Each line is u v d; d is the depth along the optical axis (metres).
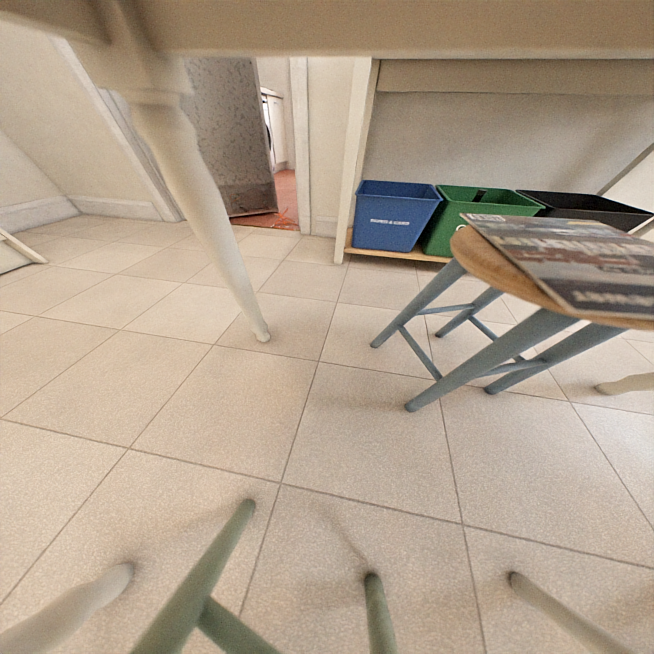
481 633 0.283
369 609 0.256
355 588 0.308
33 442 0.435
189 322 0.708
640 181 0.838
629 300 0.171
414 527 0.357
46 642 0.208
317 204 1.146
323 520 0.360
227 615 0.177
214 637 0.167
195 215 0.283
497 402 0.527
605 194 0.843
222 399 0.513
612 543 0.349
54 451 0.424
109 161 1.145
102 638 0.273
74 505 0.366
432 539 0.347
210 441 0.445
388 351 0.639
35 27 0.133
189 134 0.223
